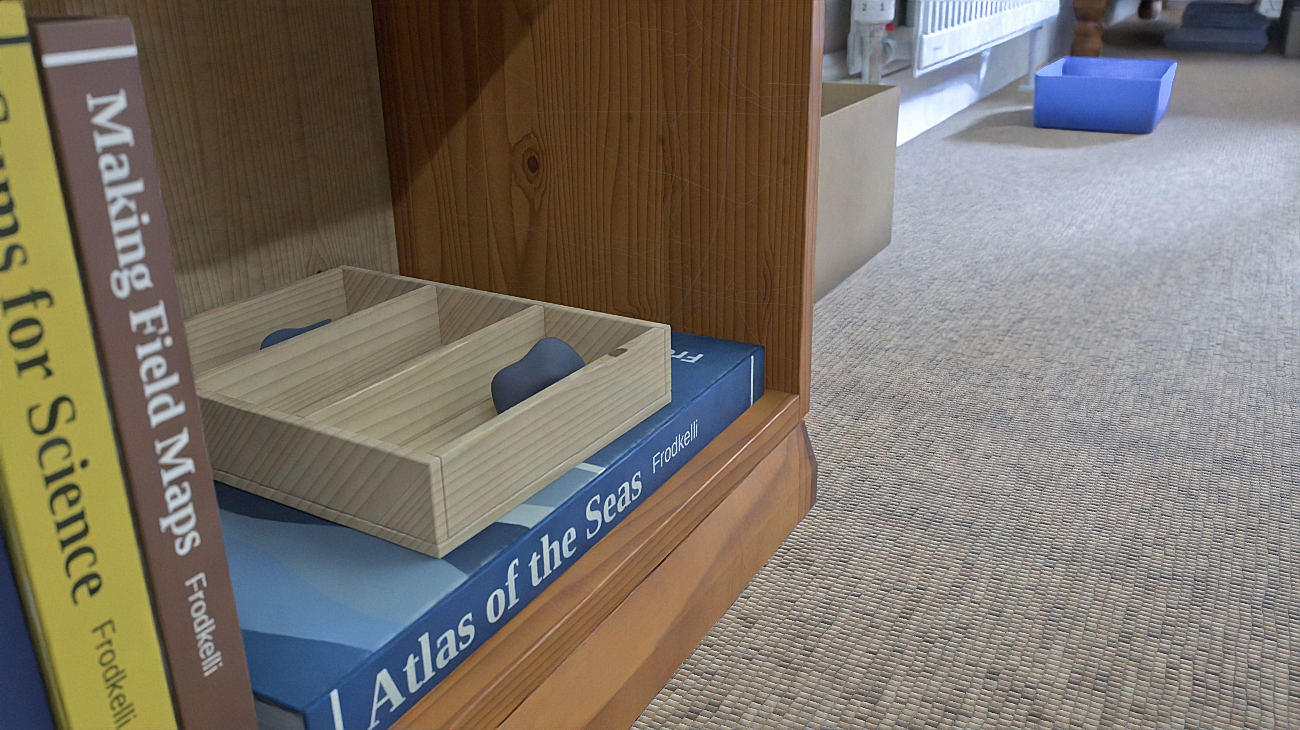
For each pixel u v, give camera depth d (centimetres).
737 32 57.1
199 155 58.6
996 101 217.2
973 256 115.7
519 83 64.6
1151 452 72.1
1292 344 89.9
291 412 52.3
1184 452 72.0
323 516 43.9
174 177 57.5
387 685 36.2
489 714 38.8
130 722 28.5
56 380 25.2
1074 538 62.2
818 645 53.4
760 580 58.9
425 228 71.8
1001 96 223.5
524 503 44.9
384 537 42.2
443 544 40.9
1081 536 62.4
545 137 65.0
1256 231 122.9
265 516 44.2
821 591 57.8
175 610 29.2
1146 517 64.2
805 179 58.0
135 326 26.7
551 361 49.7
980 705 49.0
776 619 55.5
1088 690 49.8
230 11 58.9
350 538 42.5
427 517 40.5
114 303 26.1
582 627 43.9
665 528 49.3
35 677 26.3
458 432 50.0
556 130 64.5
